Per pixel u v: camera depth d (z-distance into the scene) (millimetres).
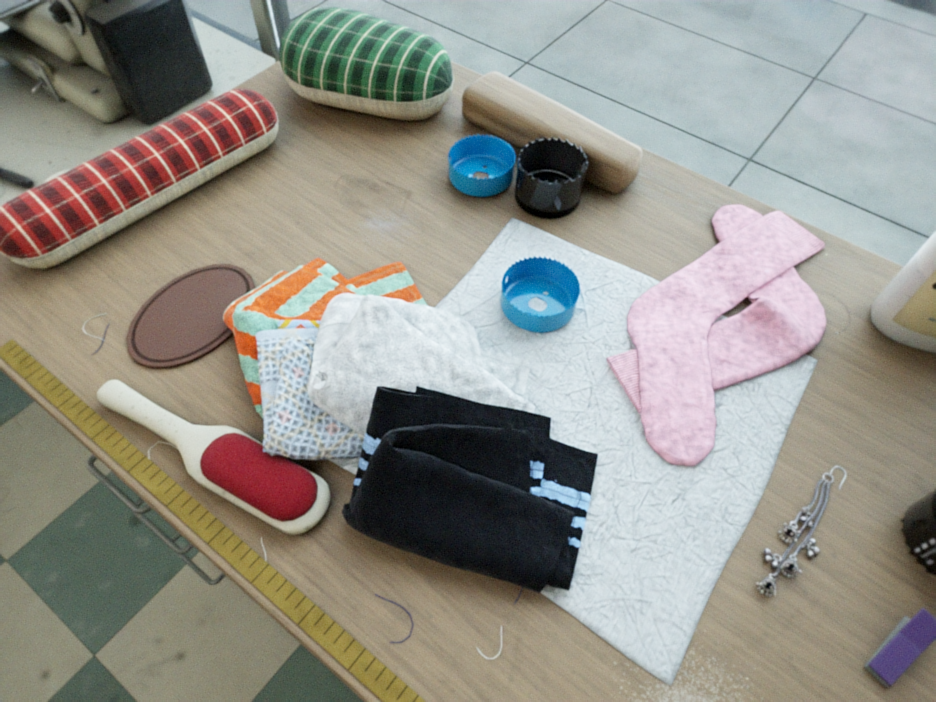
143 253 697
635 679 473
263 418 581
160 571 1395
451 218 736
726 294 671
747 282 673
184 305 653
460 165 785
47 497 1482
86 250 697
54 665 1288
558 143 741
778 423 594
